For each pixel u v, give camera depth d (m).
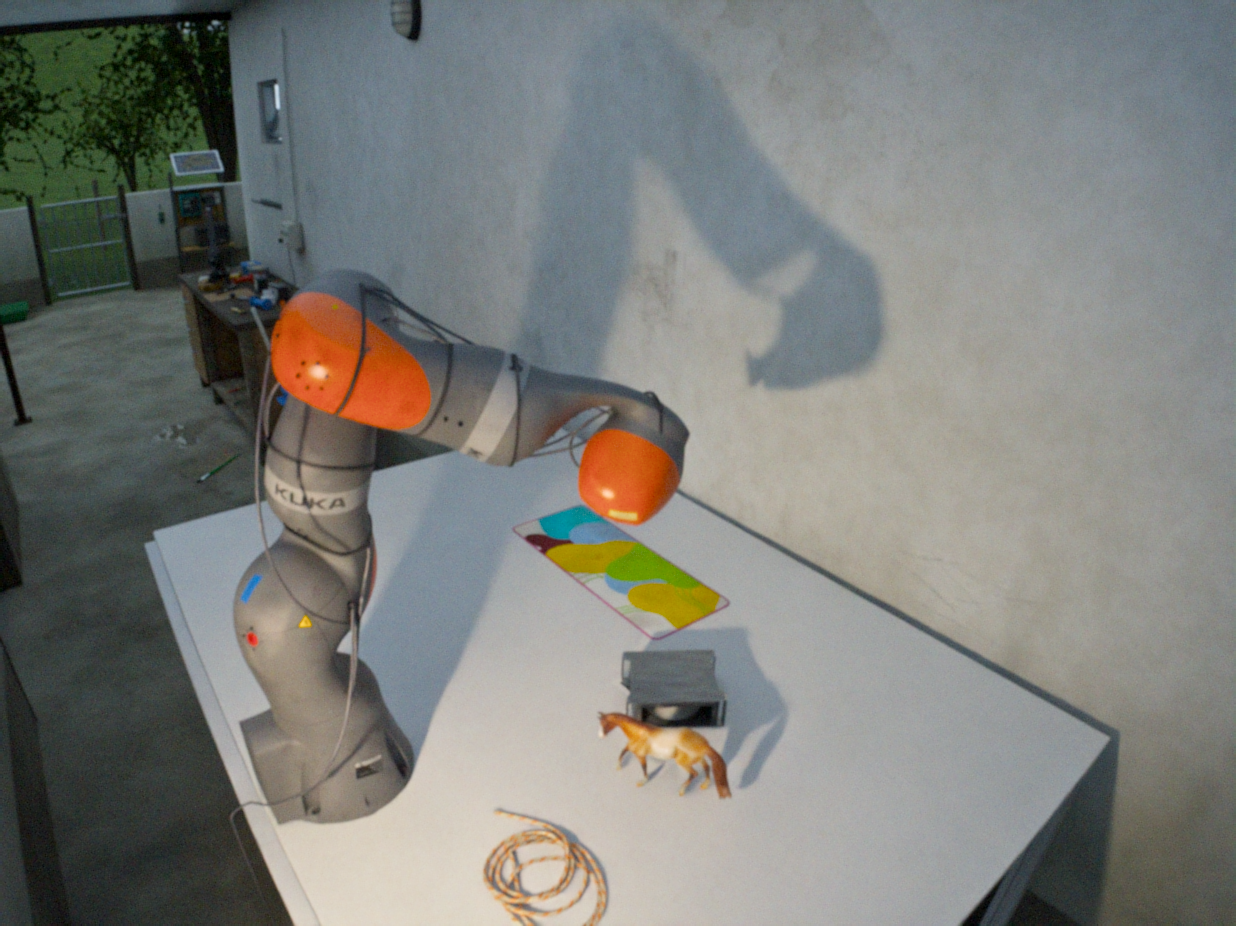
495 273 2.759
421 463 2.322
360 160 3.468
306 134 3.971
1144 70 1.062
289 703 1.043
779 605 1.725
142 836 2.010
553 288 2.497
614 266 2.227
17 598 2.984
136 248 8.291
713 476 2.133
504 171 2.545
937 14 1.300
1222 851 1.244
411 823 1.142
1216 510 1.157
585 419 2.549
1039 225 1.278
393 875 1.053
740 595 1.757
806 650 1.581
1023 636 1.510
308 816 1.123
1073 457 1.341
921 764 1.292
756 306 1.851
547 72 2.228
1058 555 1.410
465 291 2.970
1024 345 1.362
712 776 1.263
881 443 1.673
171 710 2.496
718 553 1.920
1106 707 1.394
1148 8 1.024
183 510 3.780
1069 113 1.178
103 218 7.927
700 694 1.352
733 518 2.114
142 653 2.752
